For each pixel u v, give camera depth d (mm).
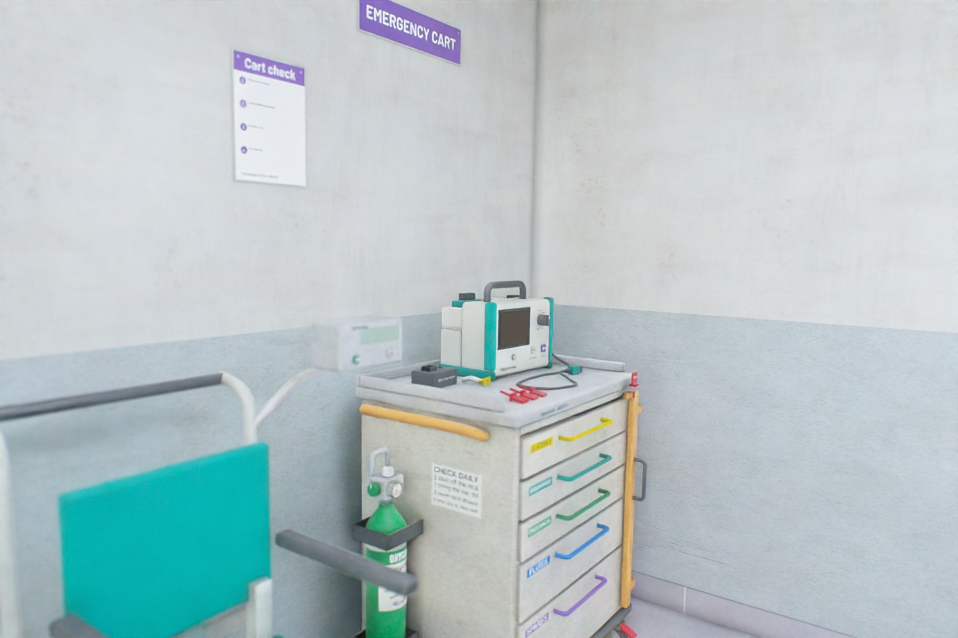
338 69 1909
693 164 2393
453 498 1756
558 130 2682
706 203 2378
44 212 1344
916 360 2059
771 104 2234
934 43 1974
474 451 1706
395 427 1853
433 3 2201
